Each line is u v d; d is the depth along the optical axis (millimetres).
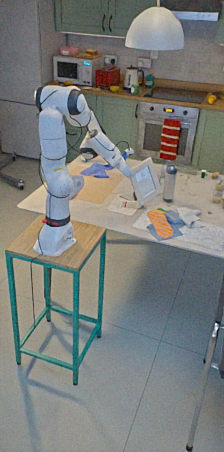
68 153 4724
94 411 2018
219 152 4006
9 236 3360
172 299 2747
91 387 2133
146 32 1917
